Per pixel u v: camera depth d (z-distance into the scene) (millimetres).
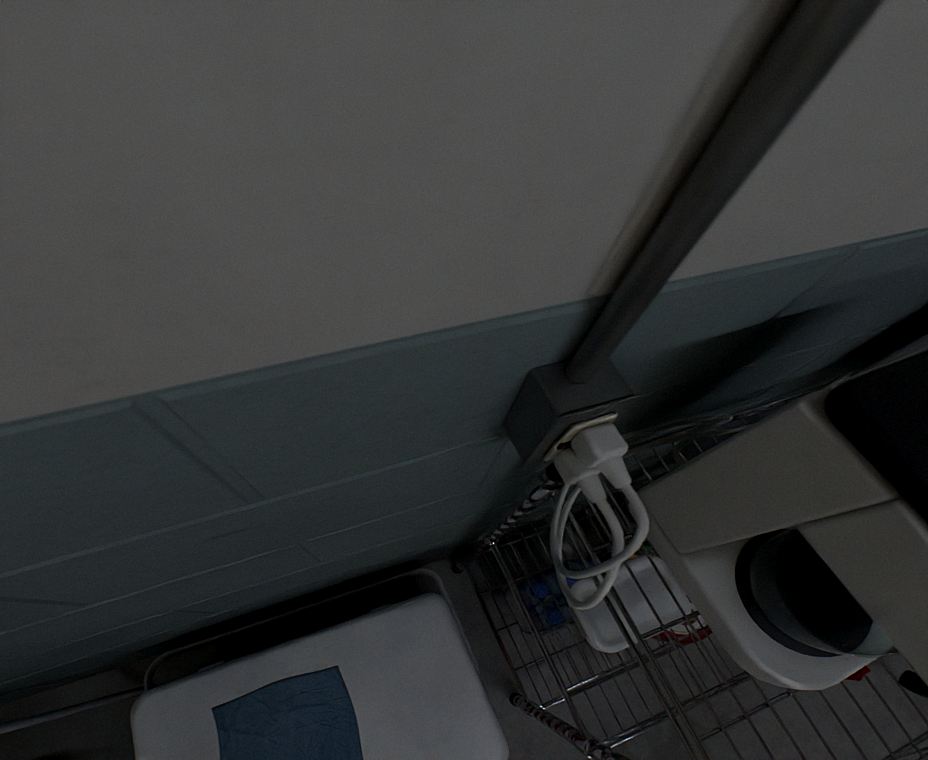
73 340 164
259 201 140
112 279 147
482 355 279
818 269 331
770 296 347
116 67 100
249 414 250
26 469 227
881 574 277
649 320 313
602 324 261
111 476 262
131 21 94
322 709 810
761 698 1237
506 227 186
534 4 116
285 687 820
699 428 588
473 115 138
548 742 1141
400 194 155
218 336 187
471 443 436
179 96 108
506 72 129
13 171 111
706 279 290
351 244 167
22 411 188
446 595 1020
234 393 228
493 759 799
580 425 317
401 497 522
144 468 267
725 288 307
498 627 1261
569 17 121
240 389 226
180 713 787
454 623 903
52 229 126
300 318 194
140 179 122
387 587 1283
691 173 193
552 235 200
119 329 166
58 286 143
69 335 161
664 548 471
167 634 888
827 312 433
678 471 408
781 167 210
